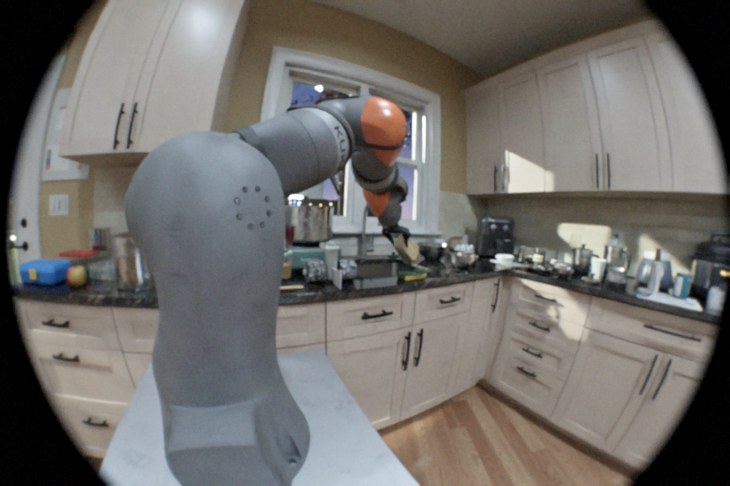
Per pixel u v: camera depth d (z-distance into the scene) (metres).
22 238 0.466
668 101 0.481
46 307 0.304
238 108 1.054
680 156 0.489
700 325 0.313
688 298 0.440
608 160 0.829
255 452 0.147
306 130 0.307
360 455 0.259
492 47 1.441
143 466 0.141
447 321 1.031
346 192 1.446
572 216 1.290
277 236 0.207
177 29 0.600
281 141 0.298
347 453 0.262
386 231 1.009
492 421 1.017
